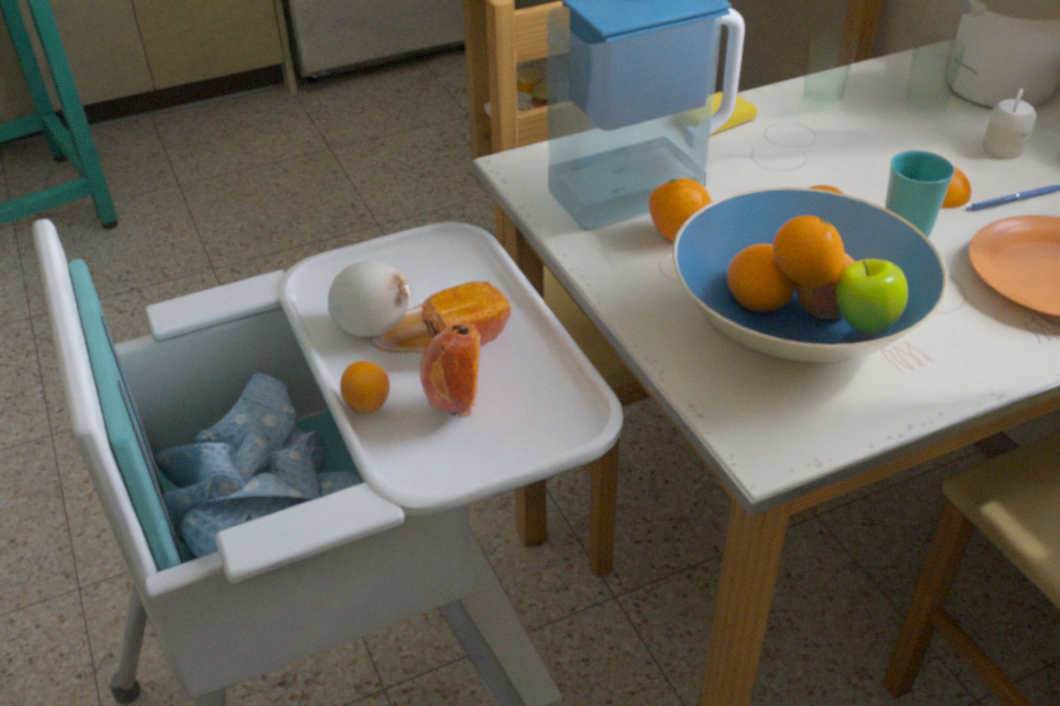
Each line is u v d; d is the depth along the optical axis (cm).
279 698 165.6
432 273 124.9
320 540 94.4
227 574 92.1
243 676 104.7
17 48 264.5
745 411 105.0
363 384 104.2
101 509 195.0
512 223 143.5
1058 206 130.5
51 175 281.6
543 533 185.9
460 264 126.1
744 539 107.2
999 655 168.8
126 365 117.7
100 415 88.1
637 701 164.0
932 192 120.3
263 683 167.6
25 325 235.1
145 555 92.6
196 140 293.8
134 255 254.0
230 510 106.9
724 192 134.2
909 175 126.2
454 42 324.9
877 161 139.0
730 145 142.7
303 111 304.9
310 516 96.4
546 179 137.3
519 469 99.6
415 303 120.7
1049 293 117.2
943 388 106.9
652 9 116.3
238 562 92.7
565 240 127.1
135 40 284.2
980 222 128.3
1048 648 169.6
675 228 122.9
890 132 144.4
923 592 148.1
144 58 288.0
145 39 285.2
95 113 297.4
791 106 150.3
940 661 168.2
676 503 193.4
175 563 97.9
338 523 95.7
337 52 305.9
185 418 125.4
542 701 130.3
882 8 192.7
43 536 190.5
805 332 112.7
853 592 178.3
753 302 111.5
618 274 122.0
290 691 166.4
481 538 188.3
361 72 322.2
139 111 302.3
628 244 126.3
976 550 184.3
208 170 282.0
